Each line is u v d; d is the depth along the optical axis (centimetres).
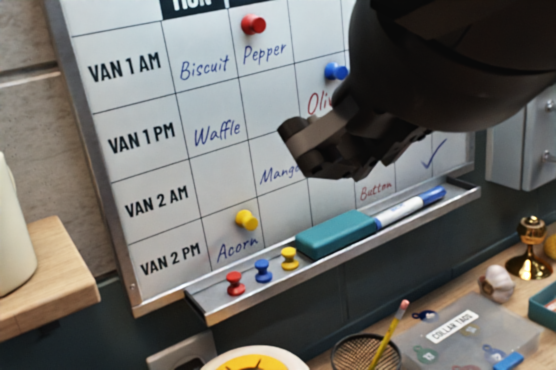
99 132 49.7
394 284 81.3
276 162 61.4
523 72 14.7
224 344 66.7
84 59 47.2
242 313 66.9
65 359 55.8
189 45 52.0
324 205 67.2
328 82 62.2
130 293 55.6
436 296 84.3
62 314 37.9
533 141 76.7
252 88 57.1
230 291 58.5
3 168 37.4
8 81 46.1
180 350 62.2
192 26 51.6
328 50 60.9
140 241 55.0
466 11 12.1
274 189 62.3
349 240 63.5
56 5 44.4
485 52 13.5
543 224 83.7
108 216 52.0
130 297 55.7
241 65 55.6
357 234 64.0
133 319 58.8
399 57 16.2
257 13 54.9
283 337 71.9
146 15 49.0
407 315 81.0
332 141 22.5
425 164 75.1
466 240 88.1
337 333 77.5
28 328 36.8
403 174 73.4
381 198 72.4
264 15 55.4
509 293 78.3
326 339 76.6
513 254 92.3
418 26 13.3
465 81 15.4
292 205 64.4
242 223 60.2
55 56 47.3
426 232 81.9
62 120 49.1
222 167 57.8
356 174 30.9
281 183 62.6
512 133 78.9
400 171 72.9
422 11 12.6
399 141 22.7
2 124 46.5
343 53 62.2
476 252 91.0
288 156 62.1
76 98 47.3
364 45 17.8
